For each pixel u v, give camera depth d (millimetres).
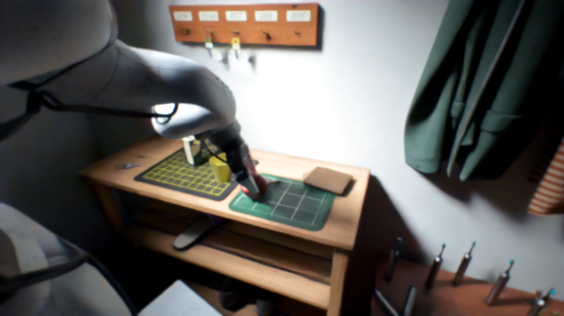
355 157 821
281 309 920
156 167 811
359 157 816
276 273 780
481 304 770
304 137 851
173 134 452
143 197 1332
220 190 705
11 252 218
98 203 856
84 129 1189
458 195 762
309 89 772
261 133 903
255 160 844
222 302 883
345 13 651
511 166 679
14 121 199
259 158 861
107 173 789
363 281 1059
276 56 762
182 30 793
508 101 517
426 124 678
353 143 802
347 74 716
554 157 577
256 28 727
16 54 163
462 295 795
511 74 501
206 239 898
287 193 692
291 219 606
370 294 1079
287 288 738
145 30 876
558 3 434
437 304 771
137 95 322
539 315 656
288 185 723
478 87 531
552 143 603
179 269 1066
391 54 657
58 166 1116
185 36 814
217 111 405
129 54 310
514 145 635
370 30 649
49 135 1067
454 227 812
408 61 651
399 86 684
